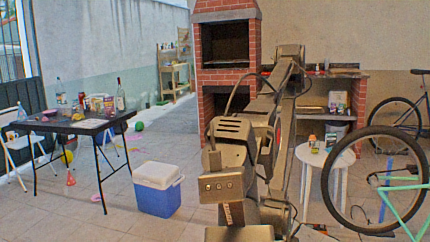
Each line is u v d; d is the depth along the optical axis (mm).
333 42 3190
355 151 2928
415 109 2719
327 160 1378
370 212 2009
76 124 2097
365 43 3072
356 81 2928
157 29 6468
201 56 3259
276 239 622
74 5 3937
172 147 3644
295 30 3300
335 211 1427
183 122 4811
